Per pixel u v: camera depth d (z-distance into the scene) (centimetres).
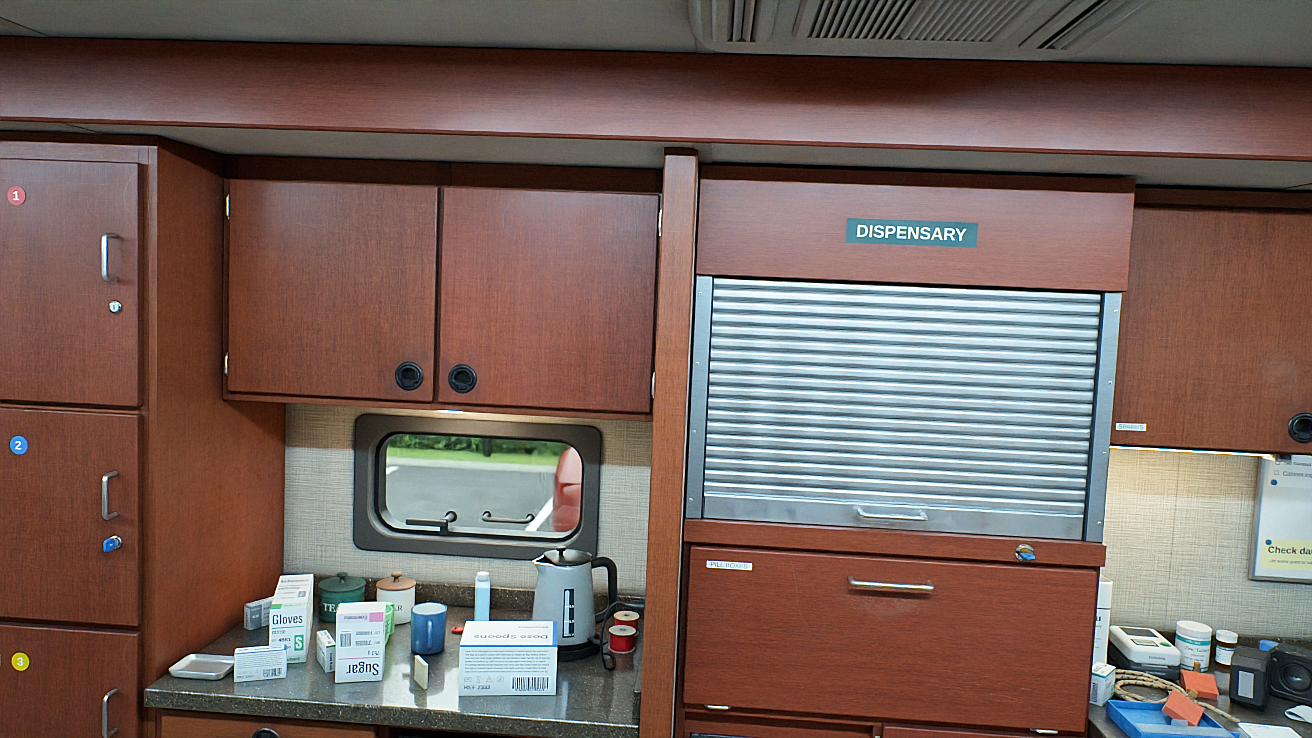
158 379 182.3
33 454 182.5
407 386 201.3
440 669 196.9
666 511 171.3
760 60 155.0
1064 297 181.7
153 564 184.5
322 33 154.4
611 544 233.9
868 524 187.1
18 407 183.6
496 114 158.8
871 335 185.0
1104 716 187.7
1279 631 223.5
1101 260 177.7
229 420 209.9
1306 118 149.4
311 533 239.4
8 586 184.9
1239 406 189.4
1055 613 183.1
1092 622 182.8
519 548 234.8
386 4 136.8
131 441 180.8
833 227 181.0
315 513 239.0
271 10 142.4
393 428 235.0
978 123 153.2
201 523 200.3
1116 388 190.9
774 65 154.9
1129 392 190.8
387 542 237.2
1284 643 204.6
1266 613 223.4
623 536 233.5
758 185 181.4
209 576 204.5
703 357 186.4
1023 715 185.0
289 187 199.5
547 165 198.5
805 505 187.7
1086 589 182.4
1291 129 149.7
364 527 237.4
